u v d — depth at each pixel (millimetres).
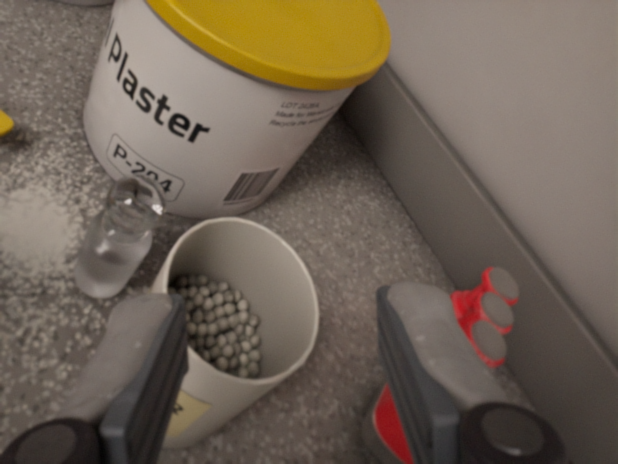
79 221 278
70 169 298
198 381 177
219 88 244
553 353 305
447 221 362
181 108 256
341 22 288
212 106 251
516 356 322
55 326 237
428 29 390
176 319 99
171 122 263
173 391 92
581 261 304
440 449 68
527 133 330
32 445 66
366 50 277
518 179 334
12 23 361
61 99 331
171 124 264
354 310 310
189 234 204
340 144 416
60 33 374
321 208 358
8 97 316
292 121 264
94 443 67
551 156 318
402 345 85
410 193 388
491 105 349
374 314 314
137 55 259
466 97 364
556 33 317
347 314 306
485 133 353
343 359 284
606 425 282
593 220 299
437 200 369
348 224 358
